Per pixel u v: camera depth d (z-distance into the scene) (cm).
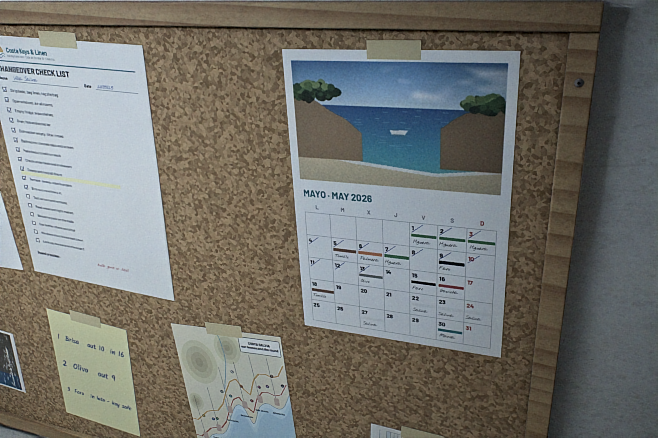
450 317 63.6
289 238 66.8
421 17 52.5
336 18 55.0
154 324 79.2
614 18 49.0
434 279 62.6
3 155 76.8
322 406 74.6
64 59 67.8
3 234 82.3
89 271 79.4
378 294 65.6
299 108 60.4
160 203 71.0
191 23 60.1
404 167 59.0
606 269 57.1
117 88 66.9
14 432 101.7
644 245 55.1
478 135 55.4
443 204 59.1
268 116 62.0
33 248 81.4
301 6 55.7
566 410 64.3
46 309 85.2
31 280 84.1
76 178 74.0
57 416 94.2
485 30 51.2
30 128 73.4
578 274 58.2
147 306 78.3
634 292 57.0
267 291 70.7
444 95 55.0
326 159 61.5
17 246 82.4
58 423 94.8
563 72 51.0
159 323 78.8
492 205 57.4
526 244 57.9
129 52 64.6
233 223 68.6
